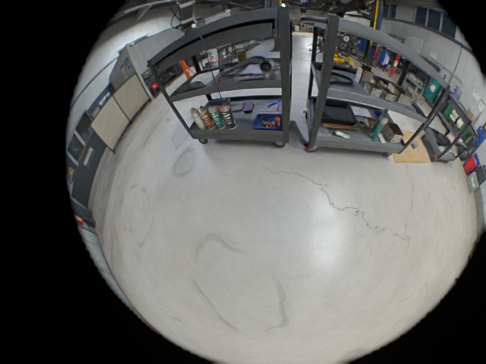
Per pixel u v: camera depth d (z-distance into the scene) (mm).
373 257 486
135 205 646
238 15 250
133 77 1293
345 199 750
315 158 940
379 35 222
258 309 343
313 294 407
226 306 328
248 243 620
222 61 2246
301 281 473
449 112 995
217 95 1588
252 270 519
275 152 983
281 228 675
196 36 292
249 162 940
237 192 809
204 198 777
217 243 605
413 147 938
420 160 849
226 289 418
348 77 639
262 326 241
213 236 630
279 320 285
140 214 608
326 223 674
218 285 427
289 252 588
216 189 819
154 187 796
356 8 1399
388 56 2322
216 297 362
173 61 379
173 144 1095
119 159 1027
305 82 1665
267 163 931
